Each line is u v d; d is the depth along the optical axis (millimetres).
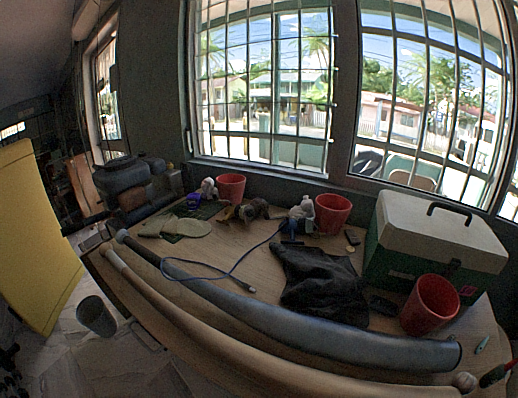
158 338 259
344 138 544
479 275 204
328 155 626
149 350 285
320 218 522
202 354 245
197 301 344
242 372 196
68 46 1163
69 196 1845
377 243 332
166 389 623
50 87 2157
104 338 795
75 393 366
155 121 877
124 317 953
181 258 452
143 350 807
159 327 279
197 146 902
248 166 776
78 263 1190
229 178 723
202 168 846
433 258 262
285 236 539
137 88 847
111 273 377
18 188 601
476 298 215
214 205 692
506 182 267
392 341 192
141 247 414
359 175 583
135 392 552
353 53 409
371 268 349
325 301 304
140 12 598
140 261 428
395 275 318
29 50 625
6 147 461
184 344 258
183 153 867
